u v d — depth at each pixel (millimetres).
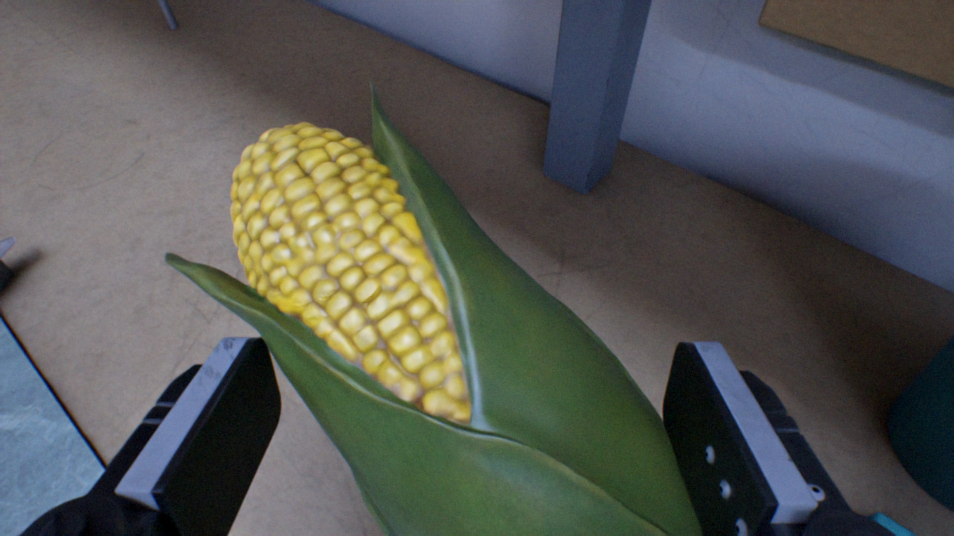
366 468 93
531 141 329
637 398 104
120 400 220
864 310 245
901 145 247
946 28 175
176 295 255
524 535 83
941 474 182
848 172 271
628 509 85
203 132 339
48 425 210
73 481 196
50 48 415
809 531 62
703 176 330
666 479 94
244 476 94
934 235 261
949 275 267
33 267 268
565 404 90
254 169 103
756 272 261
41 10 461
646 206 291
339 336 91
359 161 103
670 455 99
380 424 88
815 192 289
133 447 81
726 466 79
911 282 255
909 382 221
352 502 194
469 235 101
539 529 83
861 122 253
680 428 98
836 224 292
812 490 72
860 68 240
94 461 201
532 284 106
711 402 84
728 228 280
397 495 90
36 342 239
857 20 191
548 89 370
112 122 348
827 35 200
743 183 315
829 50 244
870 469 198
